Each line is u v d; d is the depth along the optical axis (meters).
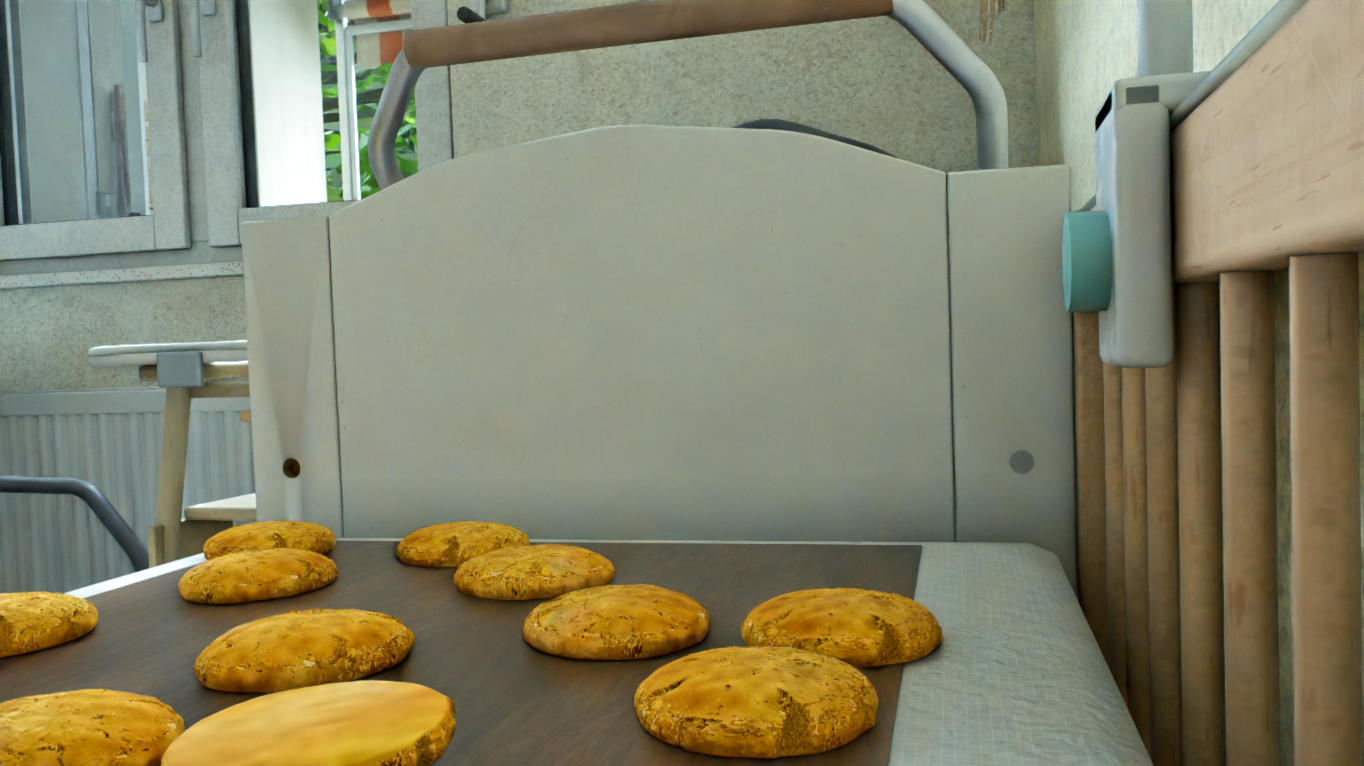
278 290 0.849
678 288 0.774
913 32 0.837
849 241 0.744
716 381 0.771
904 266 0.736
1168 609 0.481
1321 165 0.232
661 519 0.785
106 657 0.498
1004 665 0.441
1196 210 0.355
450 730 0.334
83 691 0.383
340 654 0.445
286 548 0.715
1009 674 0.429
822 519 0.758
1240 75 0.297
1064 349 0.715
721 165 0.762
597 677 0.441
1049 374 0.718
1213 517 0.407
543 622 0.483
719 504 0.775
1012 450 0.726
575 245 0.790
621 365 0.786
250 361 0.858
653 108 1.875
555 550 0.617
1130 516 0.555
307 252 0.841
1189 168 0.365
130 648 0.512
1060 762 0.340
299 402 0.849
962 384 0.731
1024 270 0.718
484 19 1.874
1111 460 0.625
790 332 0.757
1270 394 0.334
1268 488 0.335
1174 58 0.404
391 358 0.829
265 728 0.339
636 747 0.363
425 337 0.821
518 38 0.899
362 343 0.834
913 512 0.743
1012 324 0.722
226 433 1.989
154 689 0.446
